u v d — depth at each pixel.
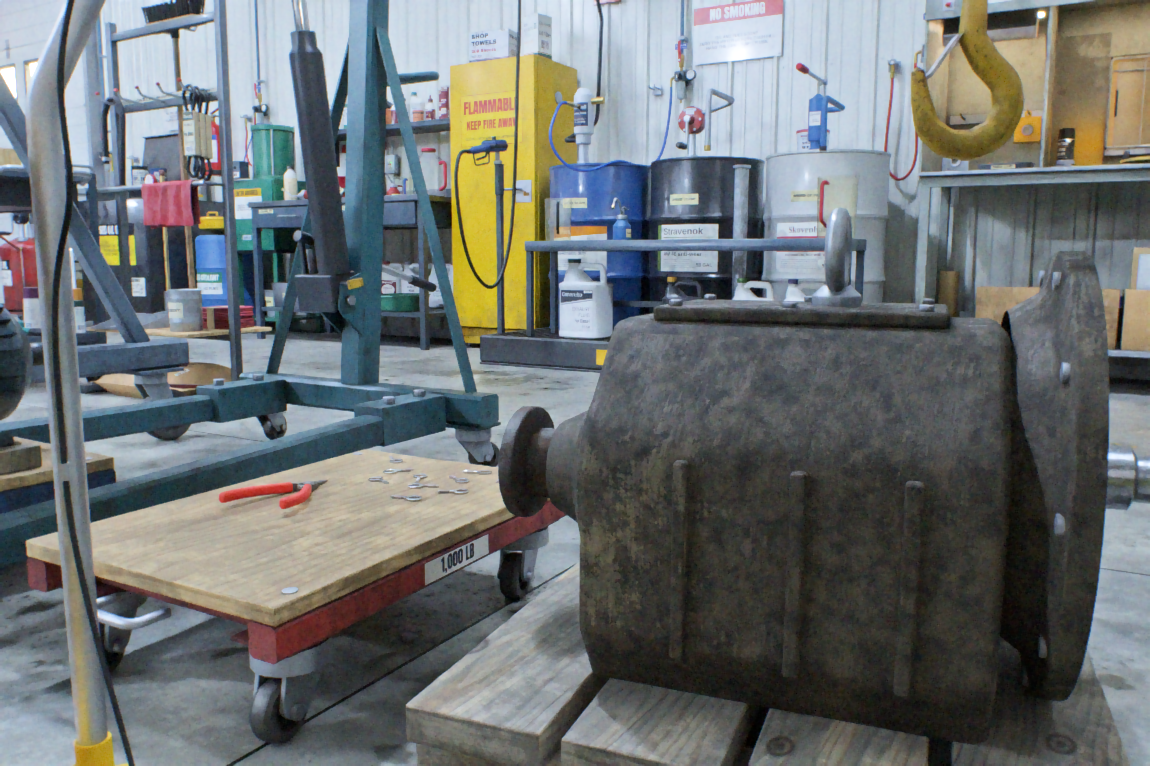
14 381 1.490
